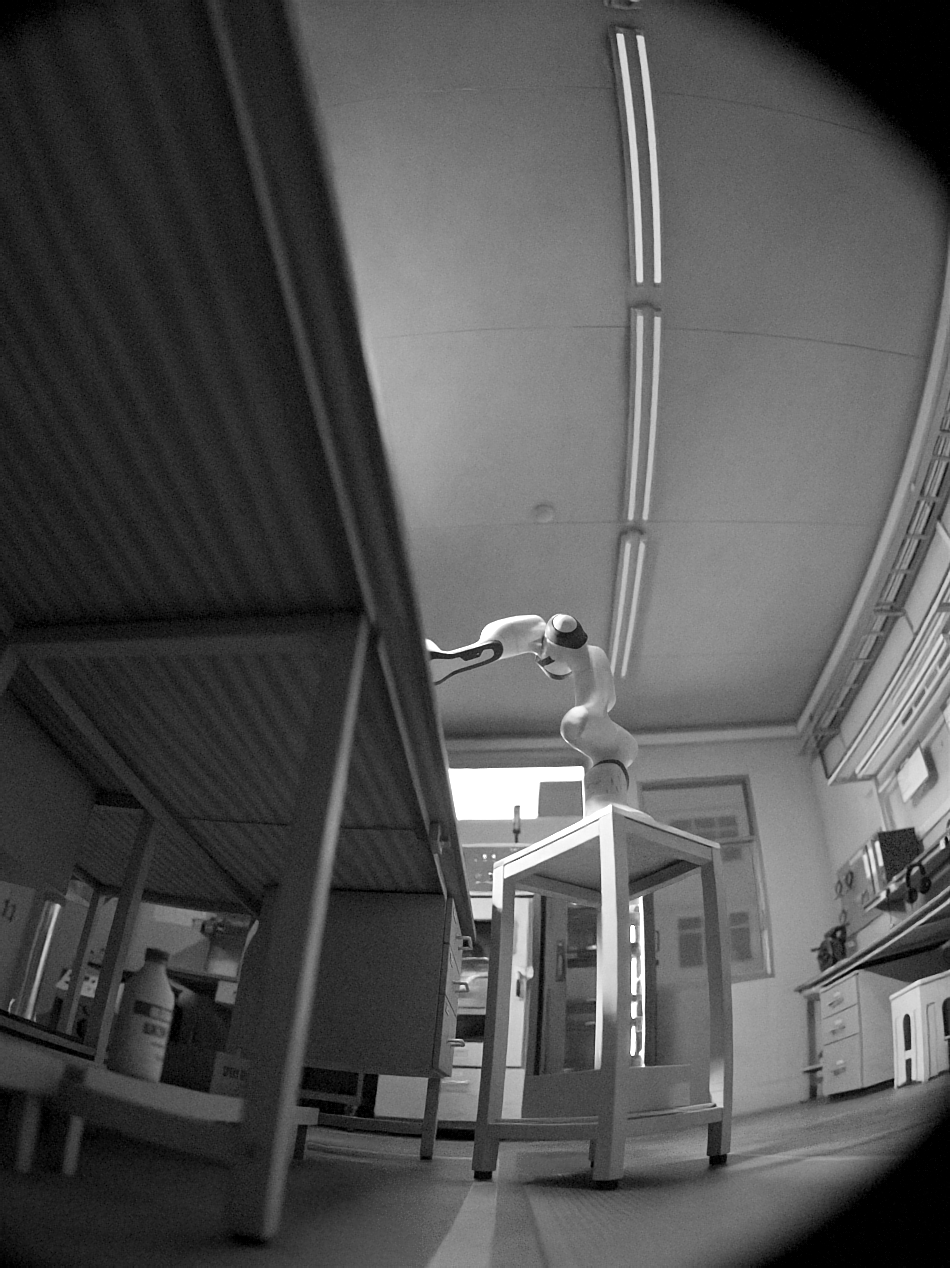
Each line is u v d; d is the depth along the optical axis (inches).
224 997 133.26
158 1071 30.21
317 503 28.87
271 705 41.16
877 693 127.48
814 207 73.77
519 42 64.06
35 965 92.45
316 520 29.61
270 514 29.59
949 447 87.72
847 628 141.13
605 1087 35.39
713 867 51.96
